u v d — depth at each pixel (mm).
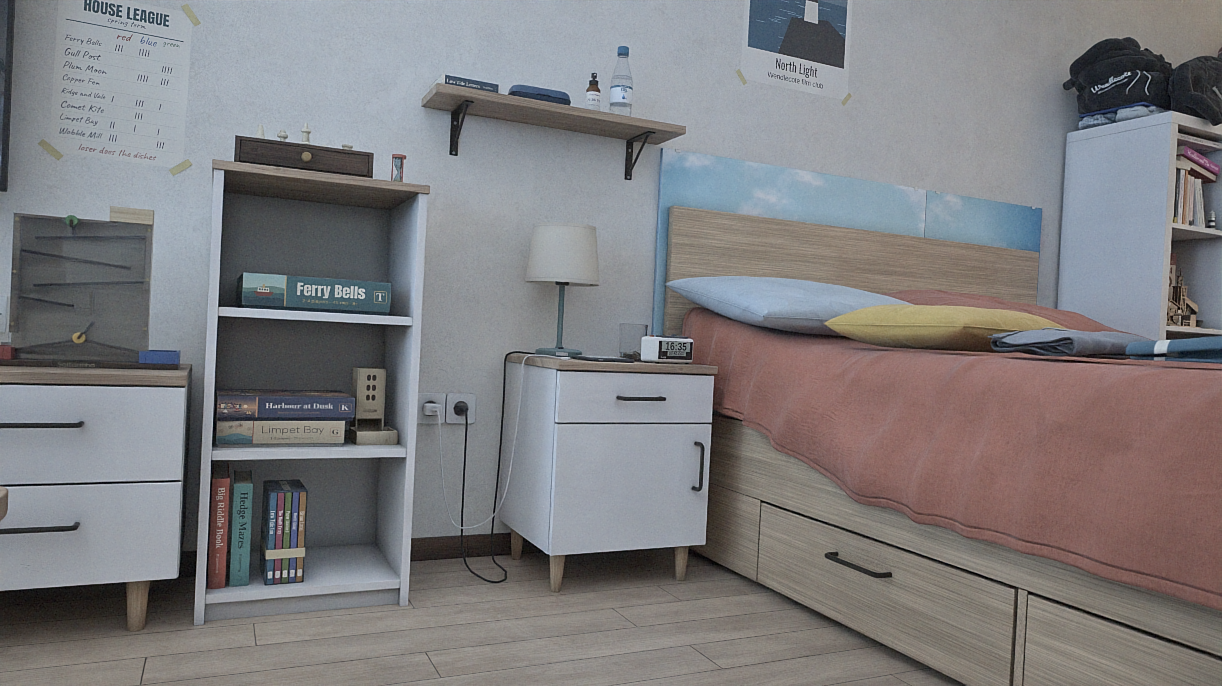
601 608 1887
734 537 2179
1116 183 3011
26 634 1571
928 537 1592
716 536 2256
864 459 1668
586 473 1962
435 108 2172
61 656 1480
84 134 1853
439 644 1625
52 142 1828
